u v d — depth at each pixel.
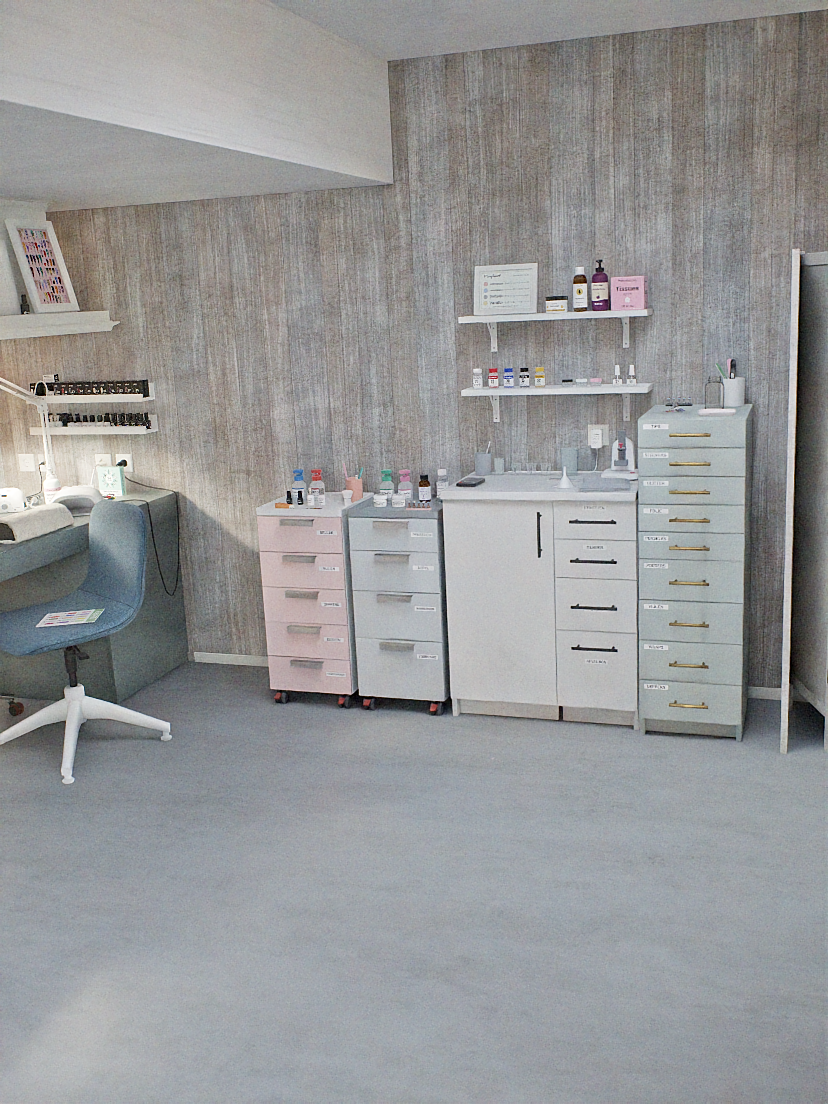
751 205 4.109
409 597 4.360
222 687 4.923
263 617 5.136
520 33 4.042
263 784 3.917
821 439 3.872
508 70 4.272
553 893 3.124
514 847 3.391
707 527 3.926
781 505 4.310
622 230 4.270
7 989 2.802
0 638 4.013
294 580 4.531
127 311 5.008
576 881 3.181
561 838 3.432
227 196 4.700
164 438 5.092
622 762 3.955
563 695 4.275
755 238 4.130
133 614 4.157
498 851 3.372
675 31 4.061
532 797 3.717
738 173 4.099
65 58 2.514
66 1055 2.544
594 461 4.499
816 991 2.642
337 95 3.954
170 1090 2.414
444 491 4.224
